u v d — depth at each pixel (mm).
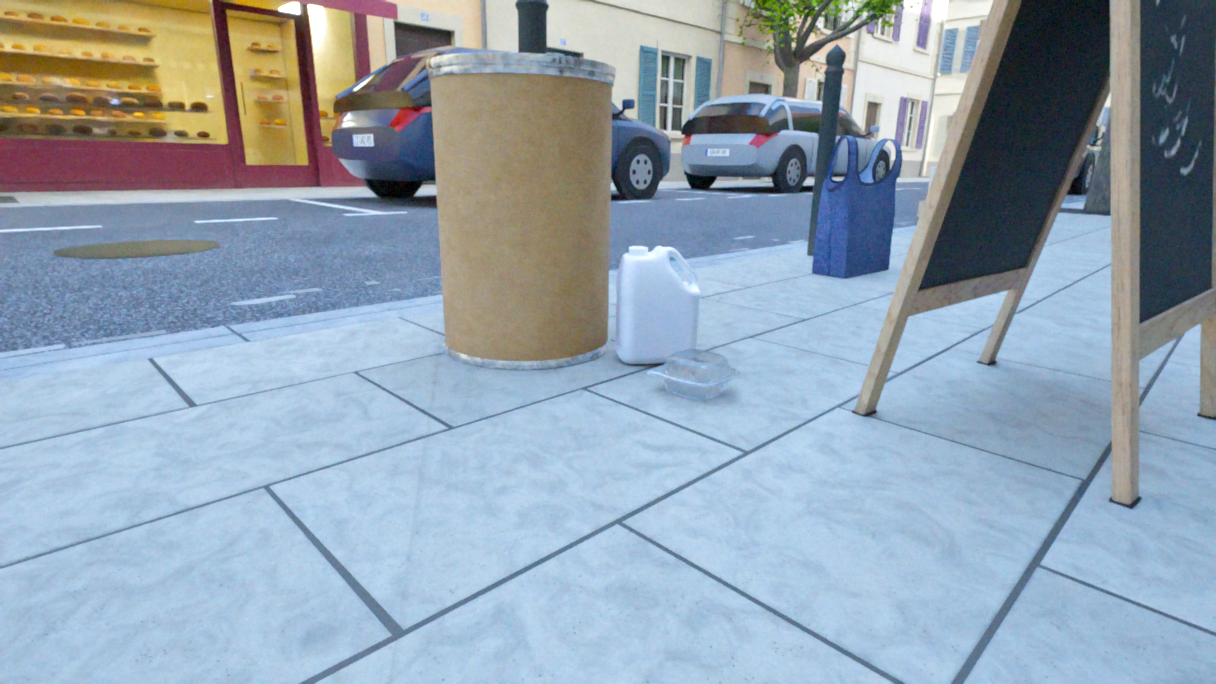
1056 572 756
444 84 1328
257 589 698
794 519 852
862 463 1015
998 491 936
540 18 1809
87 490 892
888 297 2286
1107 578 743
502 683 578
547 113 1300
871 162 2832
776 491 924
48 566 728
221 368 1406
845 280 2600
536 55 1250
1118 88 834
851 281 2581
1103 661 617
